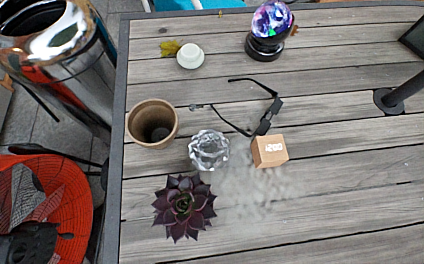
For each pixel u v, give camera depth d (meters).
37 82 0.615
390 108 0.563
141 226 0.430
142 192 0.458
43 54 0.554
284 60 0.623
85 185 0.963
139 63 0.604
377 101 0.571
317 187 0.472
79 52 0.602
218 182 0.471
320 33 0.676
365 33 0.682
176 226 0.338
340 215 0.449
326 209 0.453
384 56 0.642
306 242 0.427
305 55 0.634
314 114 0.550
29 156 0.641
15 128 1.301
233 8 0.713
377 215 0.451
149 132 0.500
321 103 0.565
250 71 0.603
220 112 0.544
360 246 0.425
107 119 0.904
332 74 0.607
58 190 0.810
